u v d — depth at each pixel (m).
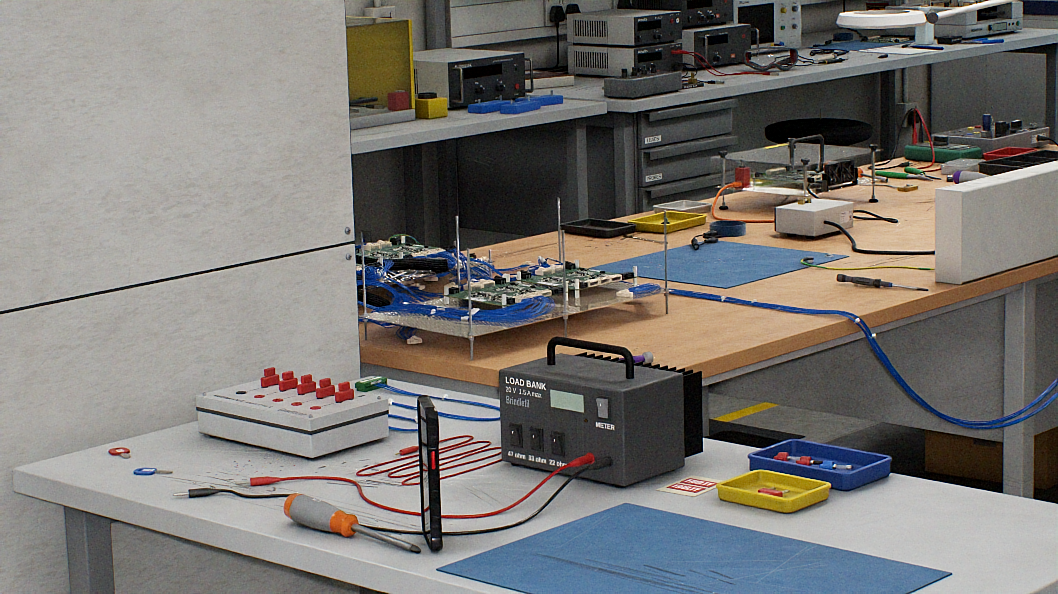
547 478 2.670
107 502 2.750
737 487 2.671
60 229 2.933
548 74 6.935
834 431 6.120
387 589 2.450
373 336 3.558
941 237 3.828
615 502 2.650
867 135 7.572
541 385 2.757
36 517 2.952
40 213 2.908
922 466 4.752
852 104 8.661
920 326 4.311
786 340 3.473
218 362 3.145
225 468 2.840
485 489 2.718
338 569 2.496
